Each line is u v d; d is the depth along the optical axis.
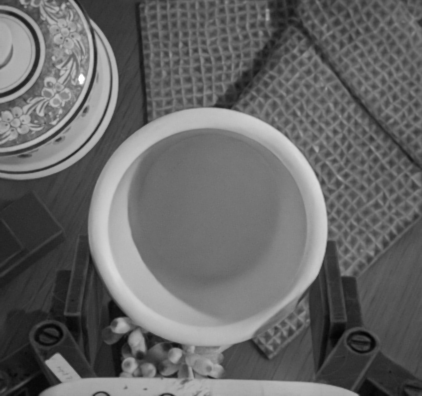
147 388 0.262
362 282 0.553
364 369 0.278
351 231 0.555
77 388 0.262
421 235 0.555
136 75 0.585
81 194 0.574
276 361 0.548
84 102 0.529
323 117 0.563
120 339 0.506
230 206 0.395
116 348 0.505
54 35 0.525
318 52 0.565
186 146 0.381
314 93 0.559
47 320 0.291
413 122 0.561
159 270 0.361
